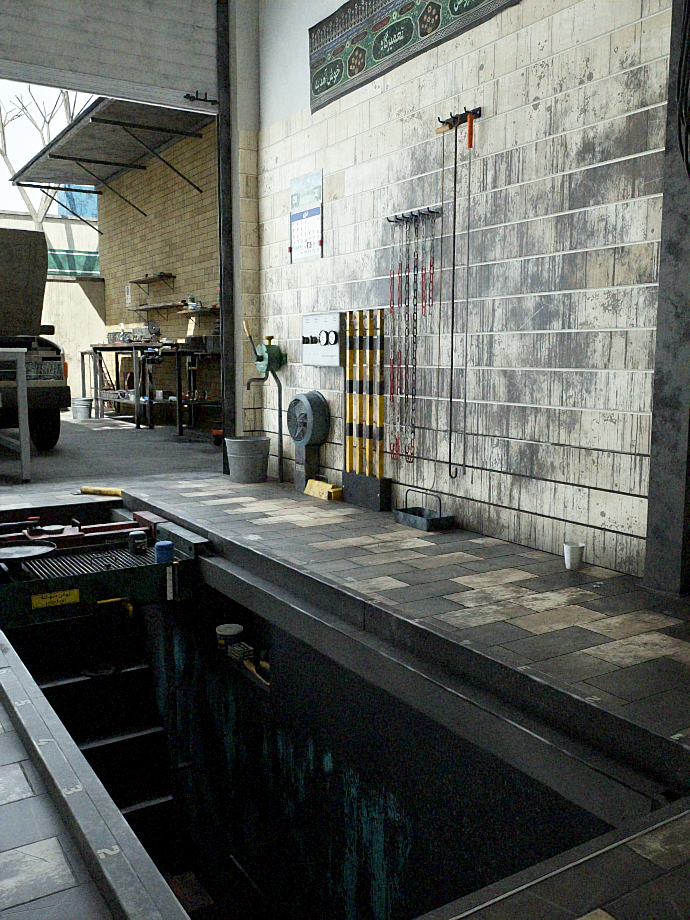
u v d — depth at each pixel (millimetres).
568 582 2811
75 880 1216
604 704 1723
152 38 4794
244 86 4991
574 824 1696
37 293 6718
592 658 2108
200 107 4982
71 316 11243
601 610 2504
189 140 8560
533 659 2100
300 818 2744
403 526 3724
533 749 1783
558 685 1821
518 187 3225
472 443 3559
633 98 2753
